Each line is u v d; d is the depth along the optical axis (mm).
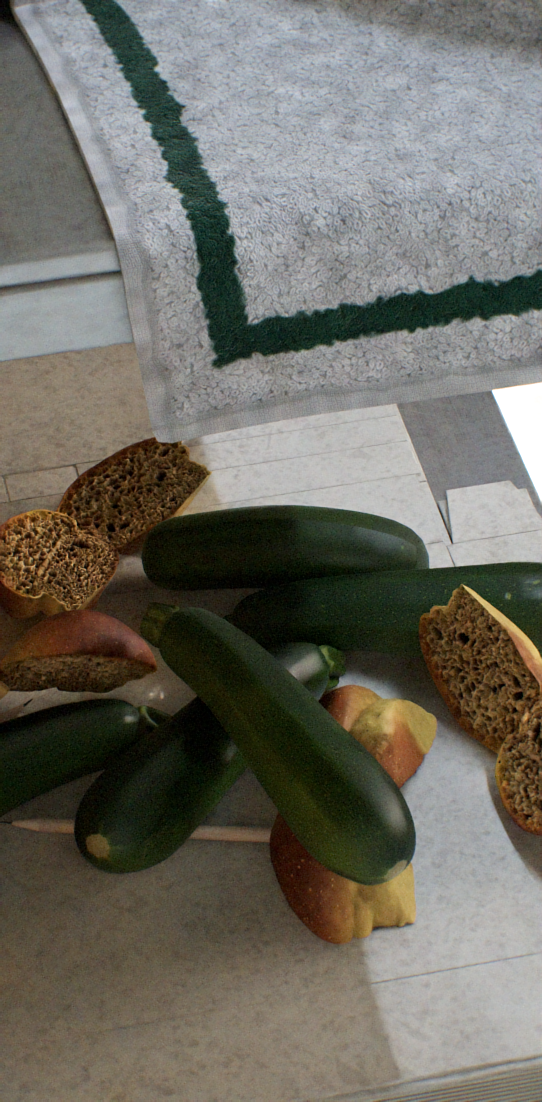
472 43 1061
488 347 1010
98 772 1538
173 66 1056
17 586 1582
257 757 1438
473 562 1655
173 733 1480
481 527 1678
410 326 1005
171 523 1626
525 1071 1390
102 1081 1383
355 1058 1390
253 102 1036
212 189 993
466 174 998
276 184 992
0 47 1077
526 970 1429
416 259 997
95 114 1033
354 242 991
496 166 1001
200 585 1624
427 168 1000
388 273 997
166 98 1040
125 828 1434
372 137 1017
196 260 982
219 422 1014
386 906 1445
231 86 1045
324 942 1446
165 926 1456
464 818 1507
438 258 997
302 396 1013
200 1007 1417
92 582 1607
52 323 994
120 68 1056
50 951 1446
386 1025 1405
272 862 1461
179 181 999
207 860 1489
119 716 1522
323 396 1013
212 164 1007
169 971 1434
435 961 1435
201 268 983
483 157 1005
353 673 1590
